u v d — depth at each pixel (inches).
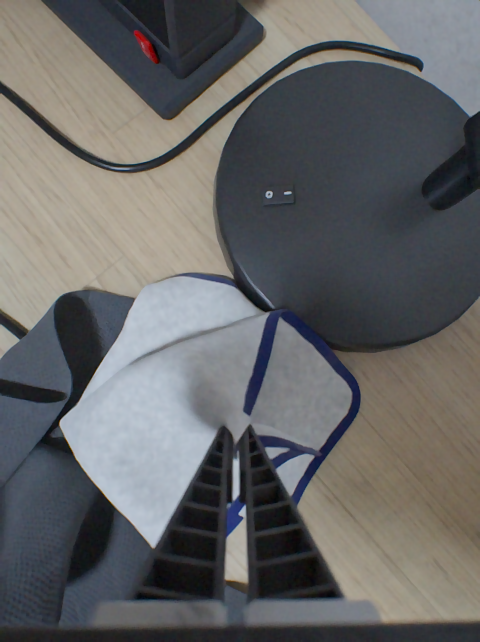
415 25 10.34
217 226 8.96
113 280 9.09
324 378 8.93
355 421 9.23
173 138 9.57
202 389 6.51
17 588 5.99
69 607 7.57
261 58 9.99
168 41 8.27
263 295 8.62
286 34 10.12
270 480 5.21
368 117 9.11
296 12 10.21
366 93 9.24
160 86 9.18
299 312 8.63
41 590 6.08
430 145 9.18
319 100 9.12
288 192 8.61
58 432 8.44
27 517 6.85
